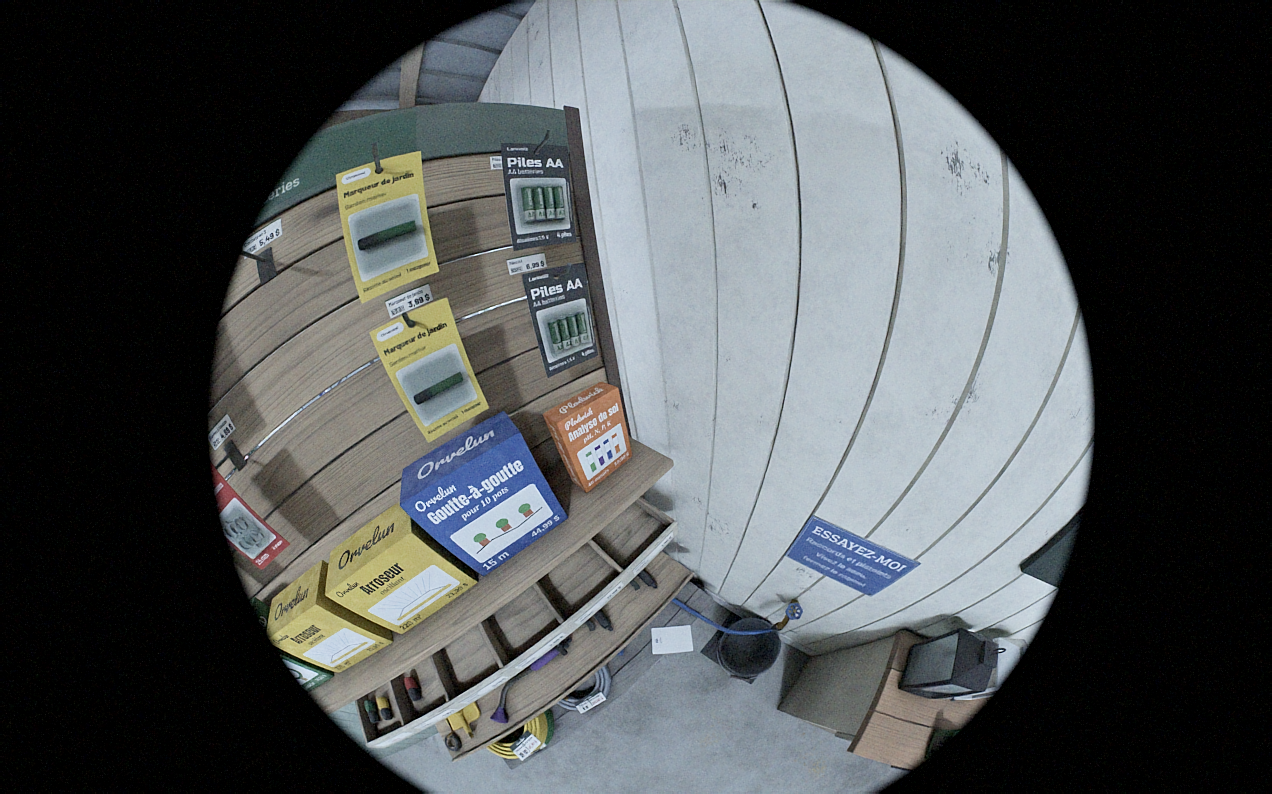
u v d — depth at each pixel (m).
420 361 0.207
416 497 0.204
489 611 0.257
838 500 0.390
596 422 0.414
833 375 0.310
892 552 0.320
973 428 0.162
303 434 0.131
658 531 0.674
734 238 0.306
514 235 0.237
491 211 0.252
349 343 0.171
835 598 0.496
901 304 0.193
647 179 0.326
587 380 0.520
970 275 0.104
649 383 0.628
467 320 0.301
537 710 0.371
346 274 0.135
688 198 0.309
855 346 0.266
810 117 0.123
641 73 0.169
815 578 0.525
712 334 0.431
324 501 0.162
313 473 0.147
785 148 0.174
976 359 0.140
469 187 0.208
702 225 0.325
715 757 0.408
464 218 0.229
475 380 0.272
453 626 0.219
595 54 0.151
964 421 0.172
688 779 0.317
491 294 0.314
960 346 0.150
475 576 0.296
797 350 0.335
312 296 0.104
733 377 0.446
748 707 0.611
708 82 0.147
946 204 0.084
